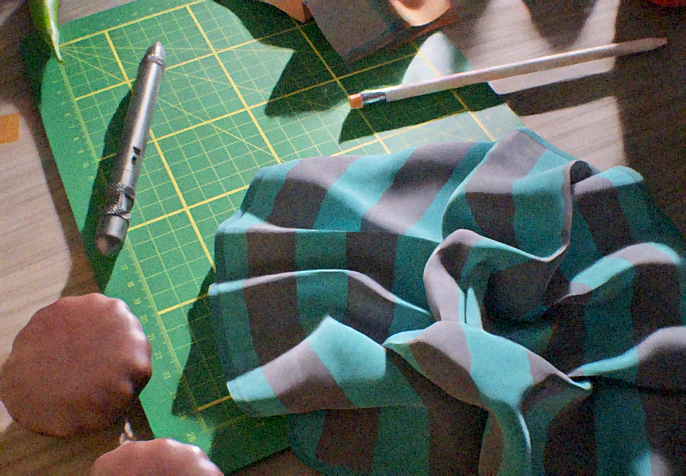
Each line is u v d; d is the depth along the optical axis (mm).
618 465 316
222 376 346
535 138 419
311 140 428
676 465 318
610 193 382
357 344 325
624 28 486
